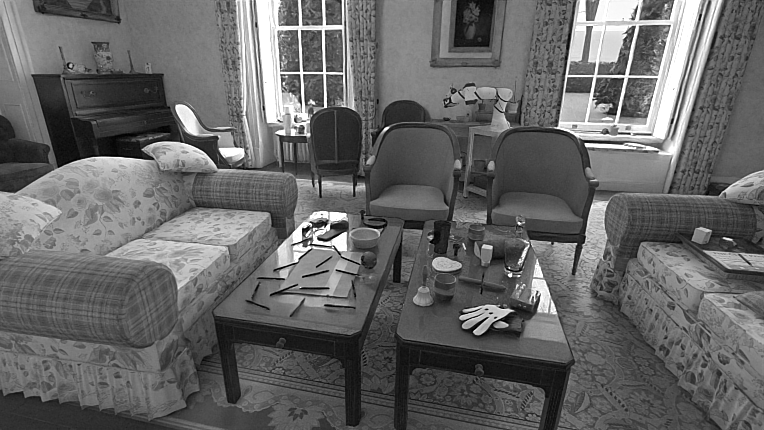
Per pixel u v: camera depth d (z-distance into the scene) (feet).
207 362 6.105
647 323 6.640
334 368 6.004
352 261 6.161
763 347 4.494
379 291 5.868
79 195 6.326
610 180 15.036
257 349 6.396
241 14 15.668
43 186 5.986
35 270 4.533
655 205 7.102
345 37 15.829
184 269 5.970
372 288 5.507
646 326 6.662
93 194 6.542
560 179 9.814
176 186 8.481
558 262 9.383
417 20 14.670
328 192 14.554
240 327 4.867
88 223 6.367
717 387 5.059
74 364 5.062
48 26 14.087
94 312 4.255
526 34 14.022
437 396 5.505
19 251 4.783
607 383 5.759
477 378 5.832
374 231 6.988
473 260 6.341
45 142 14.257
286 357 6.224
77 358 5.086
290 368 5.997
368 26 14.624
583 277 8.711
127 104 15.947
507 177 10.164
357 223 7.822
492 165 9.316
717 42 12.366
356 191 14.701
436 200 9.381
